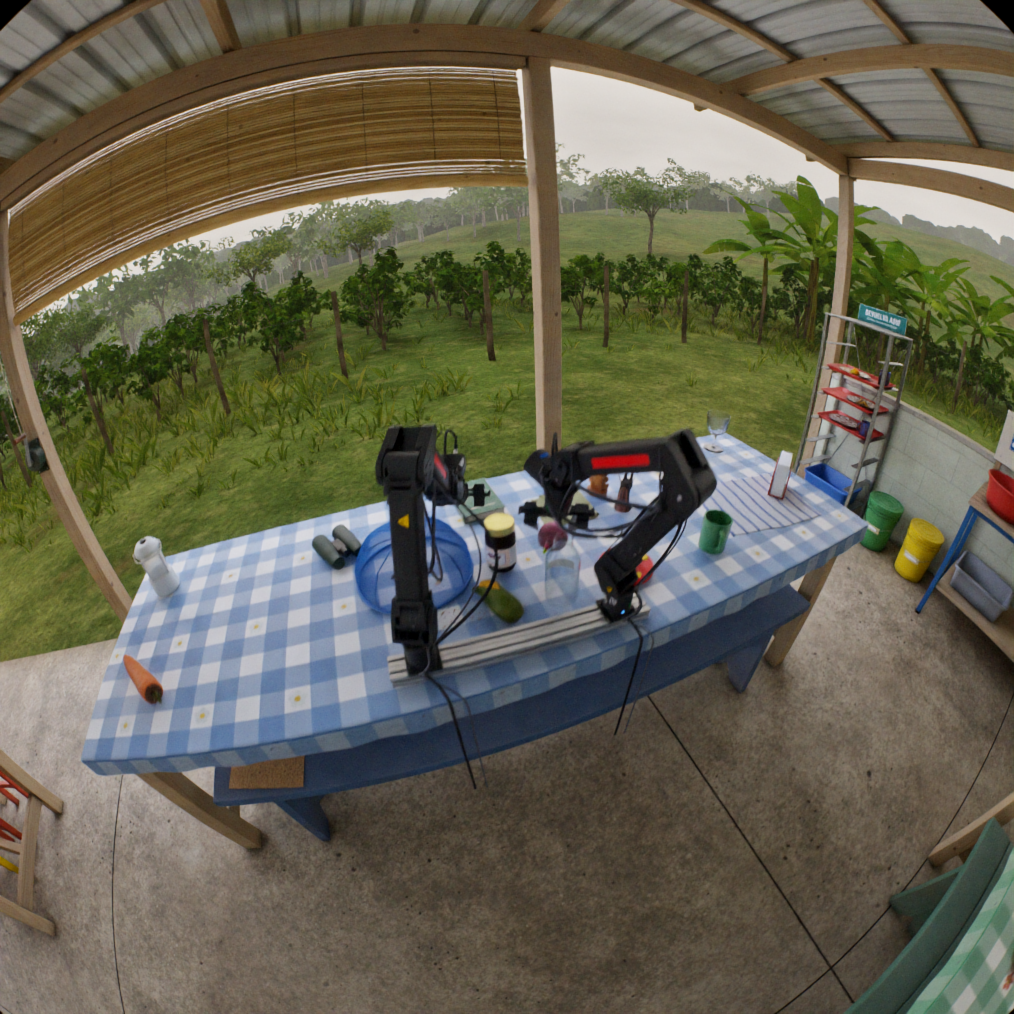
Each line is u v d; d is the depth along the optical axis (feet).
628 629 2.893
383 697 2.513
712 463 4.932
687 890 2.921
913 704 3.936
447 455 3.260
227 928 2.392
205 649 2.789
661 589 3.200
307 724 2.319
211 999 1.558
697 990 1.964
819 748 3.908
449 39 2.762
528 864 3.389
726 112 4.073
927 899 1.459
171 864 2.831
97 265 2.776
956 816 2.301
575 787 4.097
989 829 1.261
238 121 2.685
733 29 2.361
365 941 2.616
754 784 3.760
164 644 2.796
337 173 3.487
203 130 2.549
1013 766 2.248
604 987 2.192
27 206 1.732
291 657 2.772
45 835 2.283
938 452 5.481
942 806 2.535
